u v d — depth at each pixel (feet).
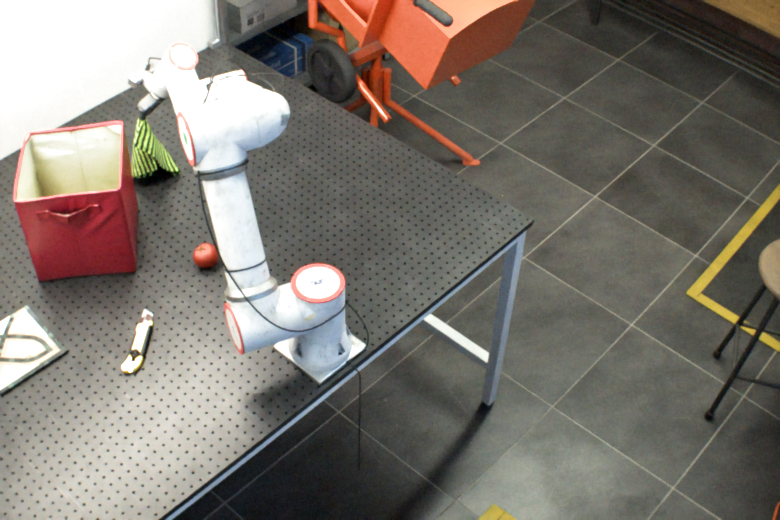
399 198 8.606
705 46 15.915
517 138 13.732
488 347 10.899
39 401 6.835
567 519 9.264
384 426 10.072
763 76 15.332
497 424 10.121
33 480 6.330
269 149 9.062
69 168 8.022
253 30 12.503
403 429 10.050
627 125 14.076
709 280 11.728
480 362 9.903
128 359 7.107
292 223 8.327
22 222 7.225
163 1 9.513
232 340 7.354
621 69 15.200
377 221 8.374
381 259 8.038
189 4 9.816
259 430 6.753
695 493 9.469
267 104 6.336
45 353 7.132
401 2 10.128
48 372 7.040
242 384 7.049
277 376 7.116
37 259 7.521
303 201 8.538
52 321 7.418
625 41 15.857
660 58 15.521
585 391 10.459
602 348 10.918
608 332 11.098
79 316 7.469
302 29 14.233
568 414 10.228
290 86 9.827
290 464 9.685
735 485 9.528
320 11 13.790
